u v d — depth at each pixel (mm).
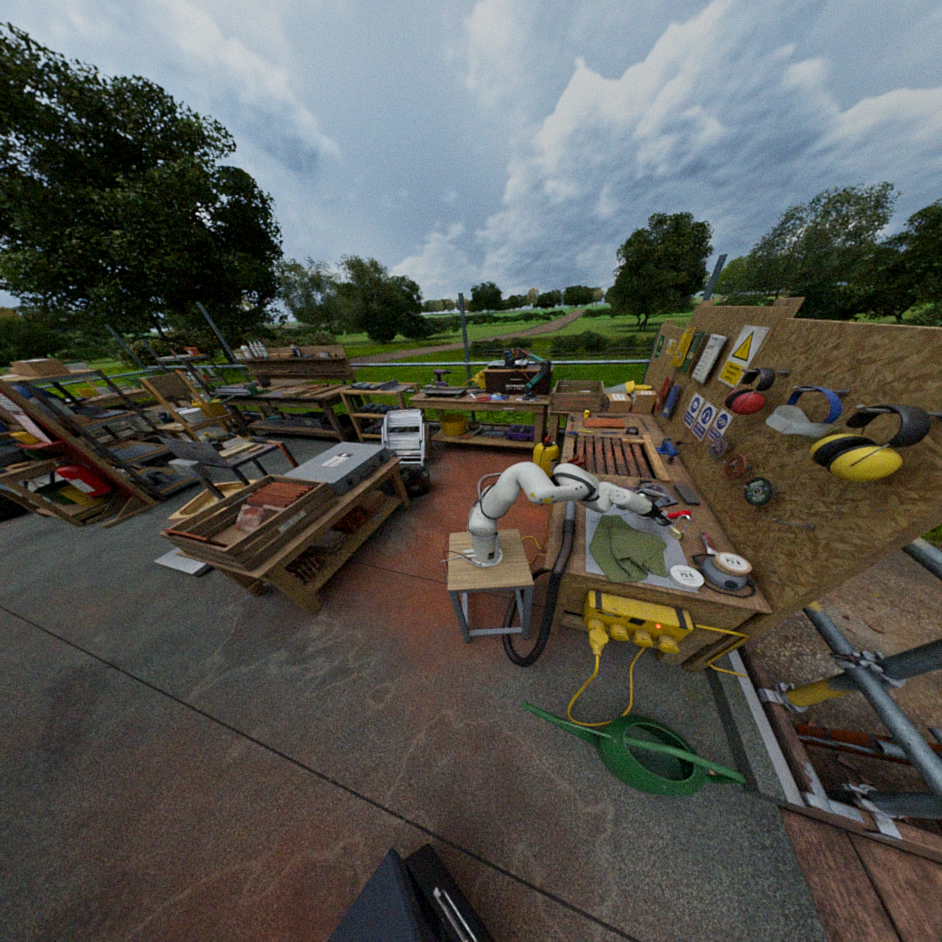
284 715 1183
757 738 948
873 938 706
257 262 20514
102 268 17256
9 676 1386
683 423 1610
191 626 1565
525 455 3156
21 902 825
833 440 587
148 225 16022
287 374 3751
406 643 1414
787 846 831
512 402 2610
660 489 1217
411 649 1387
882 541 560
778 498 838
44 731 1183
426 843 873
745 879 789
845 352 698
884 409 510
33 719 1223
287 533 1371
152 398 17303
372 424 4151
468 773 1002
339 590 1716
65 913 804
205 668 1366
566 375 15991
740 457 969
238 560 1171
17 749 1136
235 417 3955
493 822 903
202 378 4145
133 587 1832
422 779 996
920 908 736
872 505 587
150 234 16227
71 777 1053
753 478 891
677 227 34214
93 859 885
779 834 850
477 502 967
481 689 1222
